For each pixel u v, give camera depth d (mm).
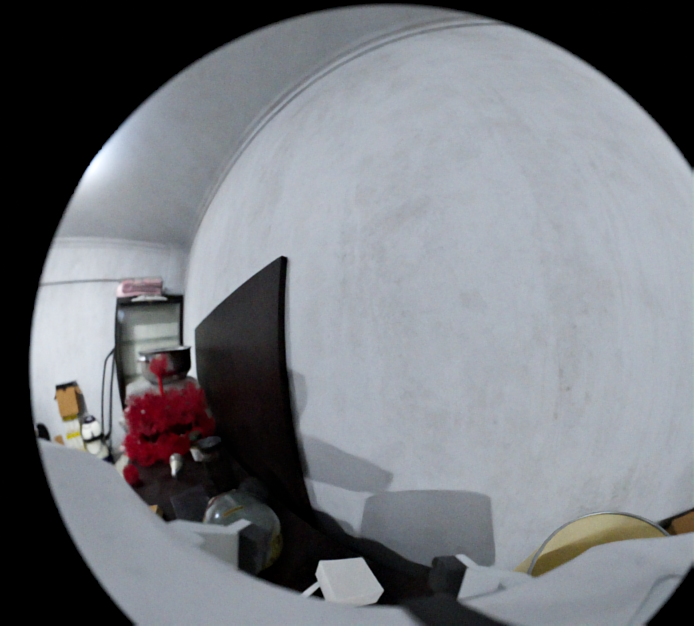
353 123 241
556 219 143
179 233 1227
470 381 225
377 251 261
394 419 281
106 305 649
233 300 494
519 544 200
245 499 227
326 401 344
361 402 305
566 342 165
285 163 365
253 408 465
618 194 77
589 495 149
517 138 126
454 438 241
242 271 490
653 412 100
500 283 193
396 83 163
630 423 122
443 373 240
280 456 421
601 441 146
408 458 278
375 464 309
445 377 239
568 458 169
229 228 586
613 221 99
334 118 263
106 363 740
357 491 341
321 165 296
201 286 876
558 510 172
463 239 204
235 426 584
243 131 484
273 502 365
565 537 87
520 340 192
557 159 110
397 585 194
